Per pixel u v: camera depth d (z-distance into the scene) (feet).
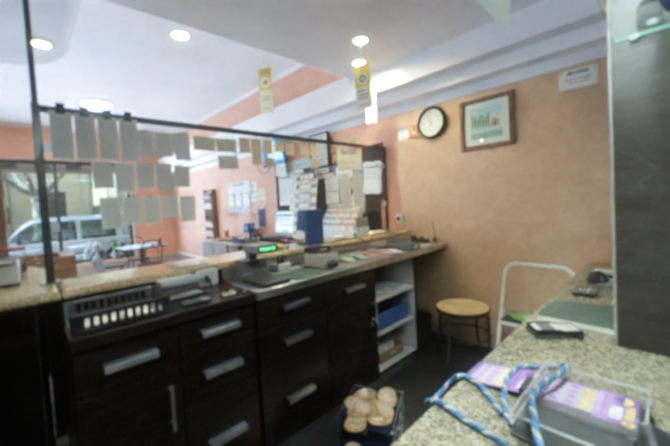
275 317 5.092
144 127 20.979
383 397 5.663
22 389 4.417
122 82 13.574
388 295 7.275
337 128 11.517
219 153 17.511
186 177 5.972
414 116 9.266
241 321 4.693
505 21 1.076
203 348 4.311
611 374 2.423
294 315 5.347
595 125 6.386
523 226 7.427
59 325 4.434
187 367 4.167
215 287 5.213
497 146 7.658
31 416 4.476
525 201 7.364
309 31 6.855
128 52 11.066
